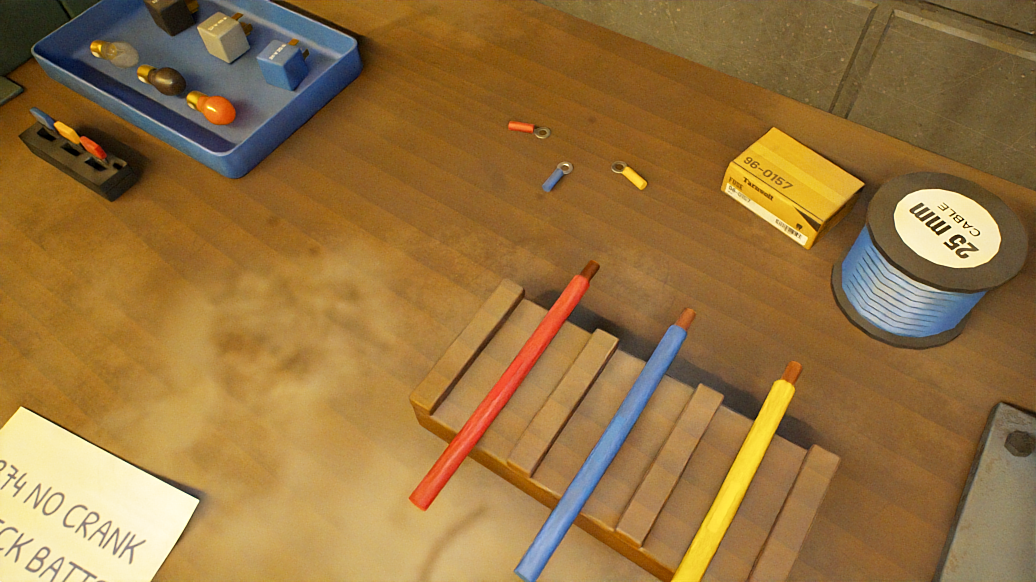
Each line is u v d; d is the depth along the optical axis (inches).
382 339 18.99
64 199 21.99
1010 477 16.05
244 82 24.48
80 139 21.20
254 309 19.62
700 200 21.24
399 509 16.53
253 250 20.72
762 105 23.31
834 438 17.15
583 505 15.03
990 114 20.41
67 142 22.26
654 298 19.43
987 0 18.38
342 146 22.87
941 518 16.07
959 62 19.85
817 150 22.18
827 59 21.97
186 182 22.23
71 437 17.67
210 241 20.94
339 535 16.25
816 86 22.85
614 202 21.29
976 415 17.36
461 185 21.83
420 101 23.89
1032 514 15.60
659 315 19.14
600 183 21.71
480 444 16.09
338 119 23.54
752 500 15.23
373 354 18.75
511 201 21.43
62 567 16.02
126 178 21.85
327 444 17.44
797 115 23.02
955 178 17.78
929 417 17.37
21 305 19.92
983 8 18.56
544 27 25.78
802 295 19.35
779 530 14.49
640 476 15.58
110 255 20.77
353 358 18.71
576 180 21.80
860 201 21.04
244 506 16.68
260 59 23.41
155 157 22.85
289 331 19.21
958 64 19.91
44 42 24.42
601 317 19.16
